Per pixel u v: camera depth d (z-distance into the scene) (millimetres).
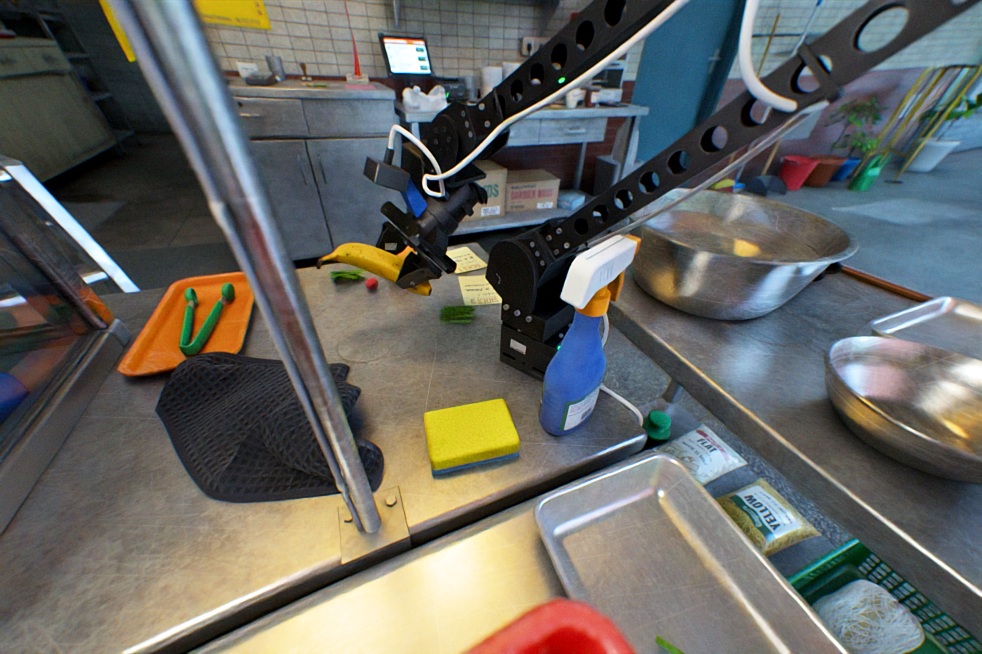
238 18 1772
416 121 1750
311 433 369
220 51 1809
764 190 3538
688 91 3077
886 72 3737
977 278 2264
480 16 2126
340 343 557
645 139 3173
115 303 621
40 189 914
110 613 296
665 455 372
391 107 1777
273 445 376
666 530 352
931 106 4222
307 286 686
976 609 280
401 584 310
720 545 327
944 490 336
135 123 4653
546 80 339
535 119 1984
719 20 2844
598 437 435
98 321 504
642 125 3083
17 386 422
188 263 2135
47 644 284
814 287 621
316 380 217
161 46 123
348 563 321
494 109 391
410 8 1986
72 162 3048
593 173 3031
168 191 3090
